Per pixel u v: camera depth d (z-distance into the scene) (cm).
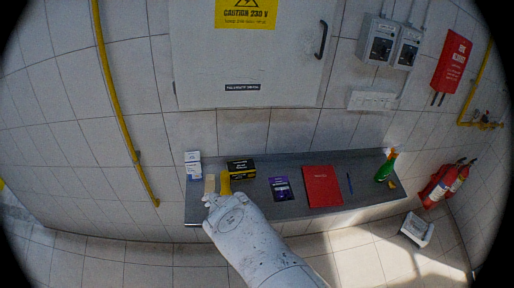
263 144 102.4
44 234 144.0
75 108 76.7
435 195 142.8
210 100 69.7
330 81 83.7
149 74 73.6
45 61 59.4
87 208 127.1
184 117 88.0
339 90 86.8
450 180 128.2
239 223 33.1
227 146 100.9
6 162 89.2
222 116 89.8
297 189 98.3
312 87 70.2
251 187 98.1
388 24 60.7
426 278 137.2
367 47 67.2
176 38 55.0
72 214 132.6
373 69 81.0
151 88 77.4
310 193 95.7
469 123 103.2
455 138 120.7
